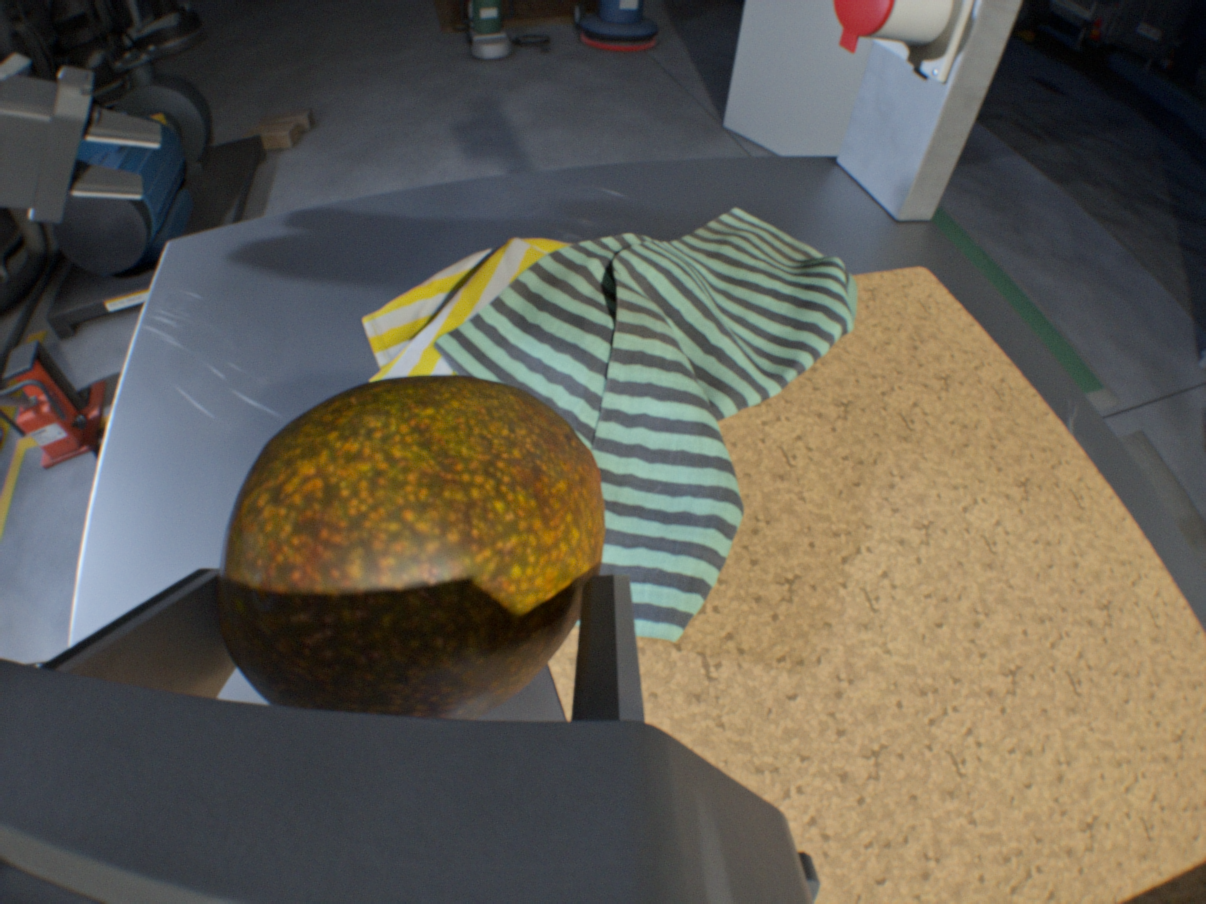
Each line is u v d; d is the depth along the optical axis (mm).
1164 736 214
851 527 278
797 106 1974
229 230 400
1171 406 1535
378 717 51
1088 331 1707
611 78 2532
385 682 89
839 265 365
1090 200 2374
